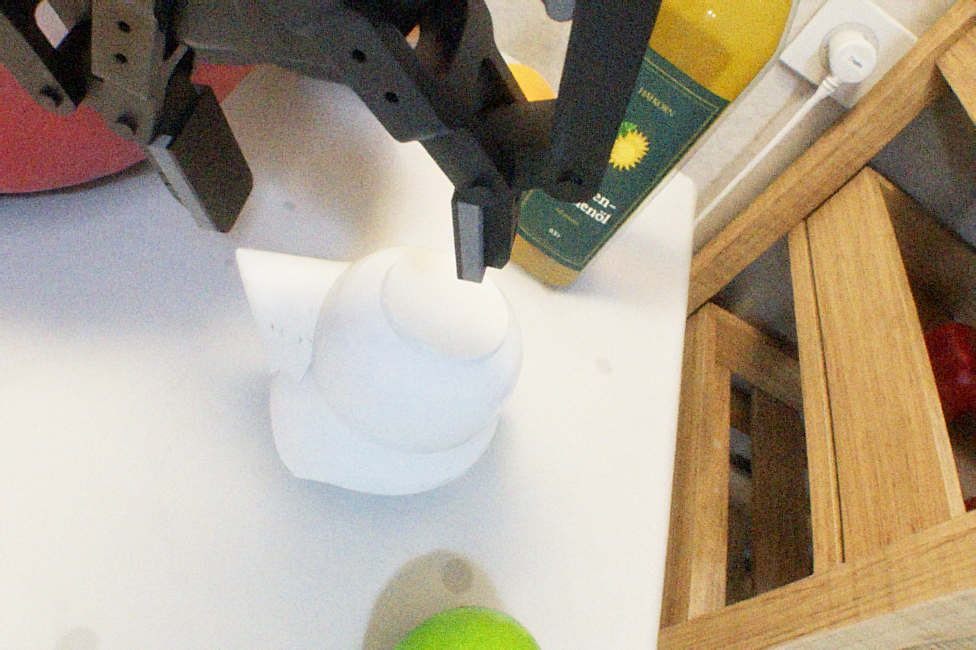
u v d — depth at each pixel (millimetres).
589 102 108
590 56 100
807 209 608
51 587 194
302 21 97
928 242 589
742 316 768
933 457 348
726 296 755
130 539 213
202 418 248
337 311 219
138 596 204
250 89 367
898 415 389
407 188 378
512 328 241
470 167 129
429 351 210
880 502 367
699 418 607
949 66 463
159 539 217
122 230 279
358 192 358
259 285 239
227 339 272
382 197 364
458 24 123
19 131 190
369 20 97
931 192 599
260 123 355
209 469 239
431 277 229
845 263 523
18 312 238
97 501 215
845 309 493
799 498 698
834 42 515
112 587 202
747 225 638
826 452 428
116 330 252
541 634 259
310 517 245
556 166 123
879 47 518
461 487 281
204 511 229
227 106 351
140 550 213
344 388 215
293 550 236
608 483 318
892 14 505
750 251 657
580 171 123
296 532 240
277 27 110
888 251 478
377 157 382
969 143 556
